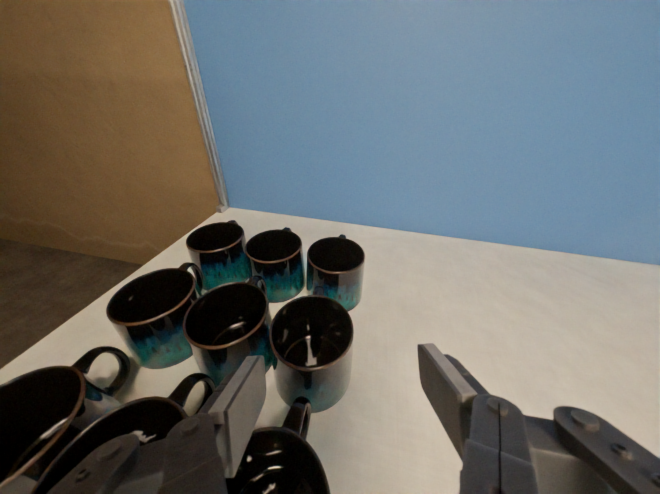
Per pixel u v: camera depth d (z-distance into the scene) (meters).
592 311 0.401
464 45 0.397
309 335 0.338
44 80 0.985
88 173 1.210
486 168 0.488
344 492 0.215
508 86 0.412
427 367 0.100
